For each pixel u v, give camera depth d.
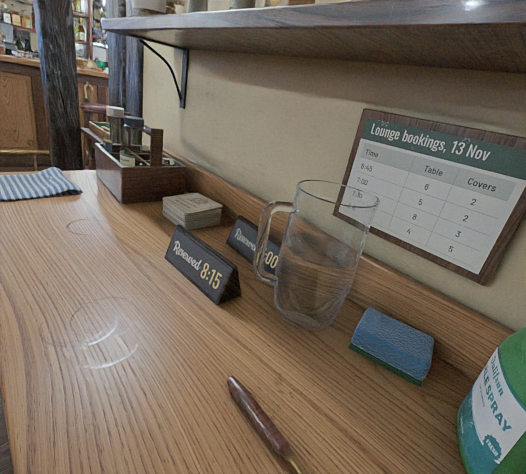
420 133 0.405
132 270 0.473
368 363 0.384
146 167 0.693
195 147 0.836
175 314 0.402
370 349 0.384
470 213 0.377
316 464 0.266
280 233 0.599
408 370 0.364
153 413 0.281
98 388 0.293
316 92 0.529
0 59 2.838
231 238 0.600
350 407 0.322
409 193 0.427
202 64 0.756
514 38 0.222
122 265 0.480
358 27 0.277
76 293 0.405
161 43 0.738
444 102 0.392
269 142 0.629
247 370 0.342
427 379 0.377
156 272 0.479
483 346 0.373
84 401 0.279
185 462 0.249
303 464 0.264
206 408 0.294
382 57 0.392
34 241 0.497
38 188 0.669
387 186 0.448
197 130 0.816
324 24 0.300
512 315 0.373
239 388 0.304
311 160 0.558
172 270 0.492
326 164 0.536
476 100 0.368
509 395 0.250
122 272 0.464
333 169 0.527
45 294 0.394
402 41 0.292
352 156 0.482
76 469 0.232
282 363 0.360
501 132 0.355
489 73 0.355
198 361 0.341
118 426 0.265
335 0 0.479
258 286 0.494
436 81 0.395
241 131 0.687
